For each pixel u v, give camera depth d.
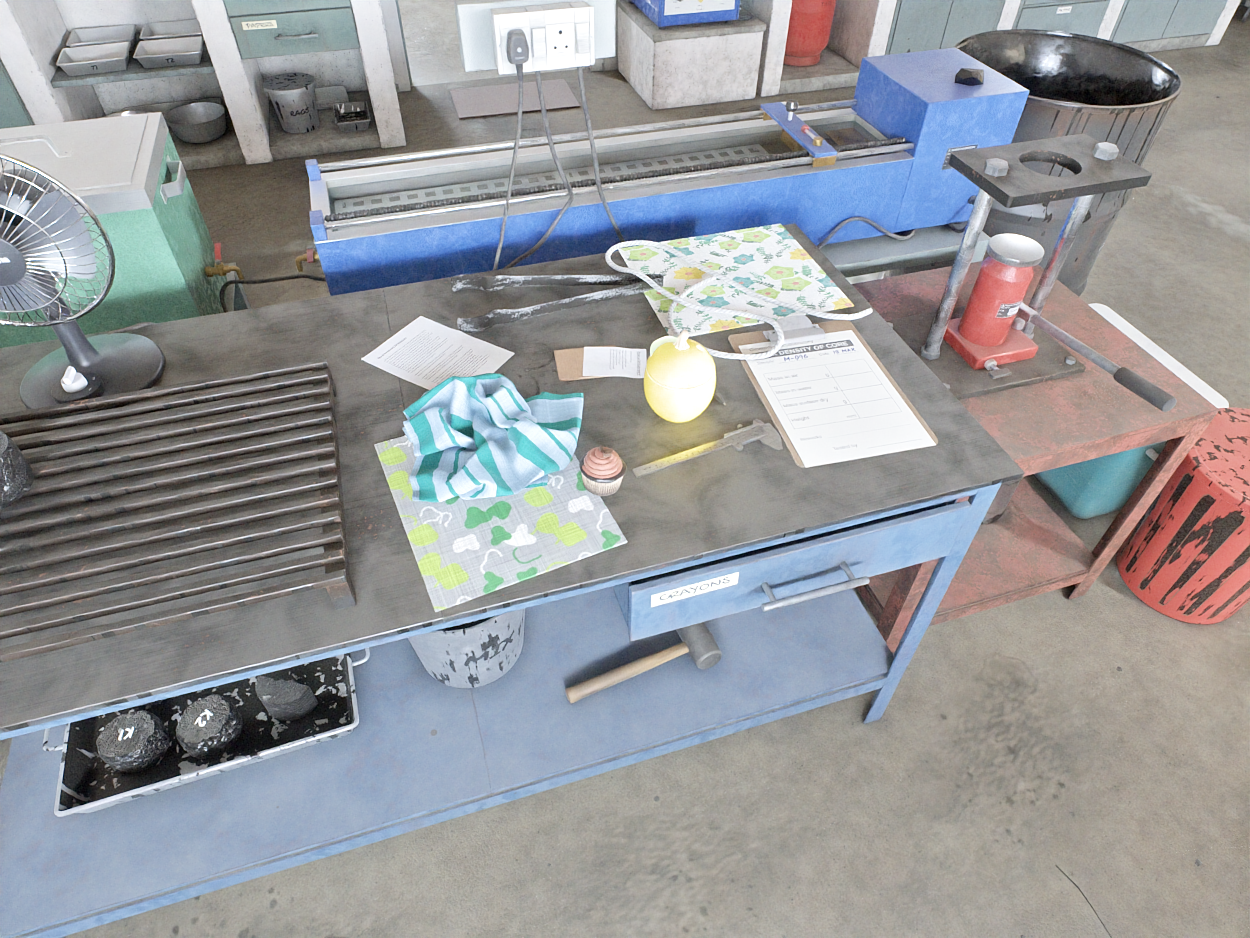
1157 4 4.534
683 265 1.541
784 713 1.557
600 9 1.309
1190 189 3.516
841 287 1.495
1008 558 1.904
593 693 1.534
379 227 1.604
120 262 1.527
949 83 1.848
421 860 1.529
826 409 1.246
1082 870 1.528
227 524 1.005
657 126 1.904
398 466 1.152
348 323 1.399
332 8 3.278
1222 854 1.550
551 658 1.601
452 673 1.498
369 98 3.981
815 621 1.668
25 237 1.077
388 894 1.486
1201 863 1.537
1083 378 1.598
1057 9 4.363
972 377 1.571
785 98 4.189
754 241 1.607
